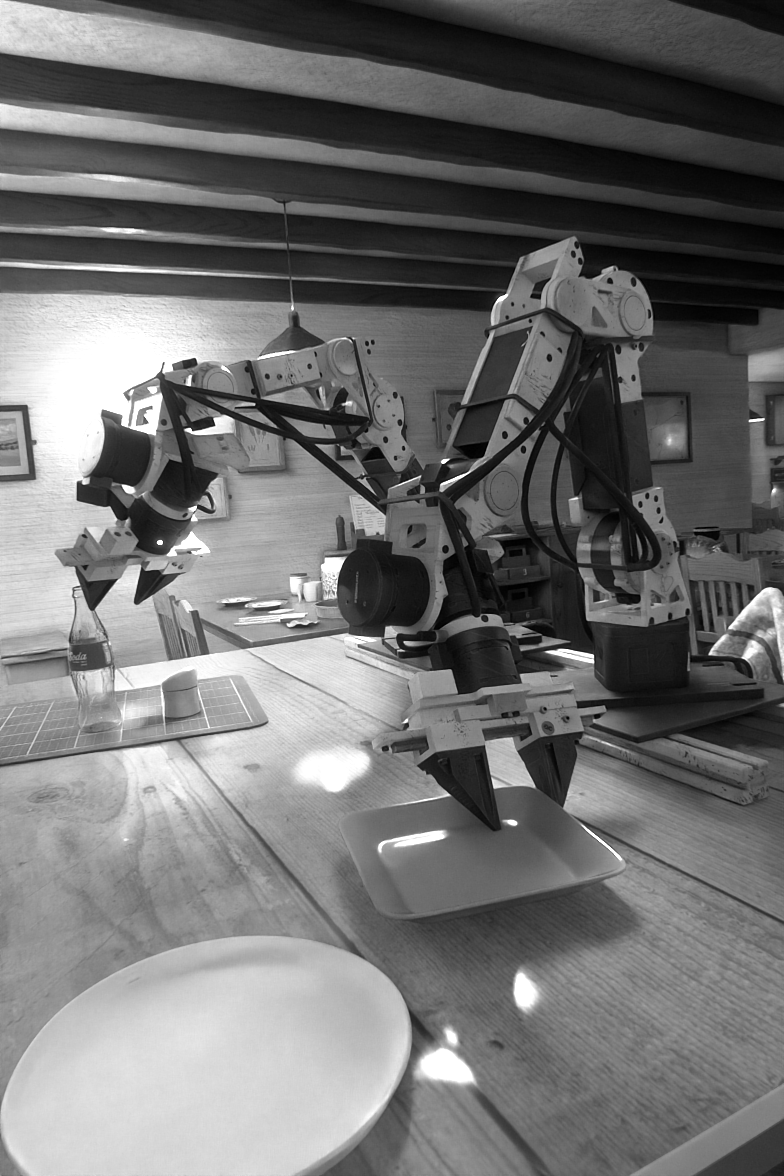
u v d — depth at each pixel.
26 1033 0.391
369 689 1.059
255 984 0.410
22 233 3.053
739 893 0.475
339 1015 0.381
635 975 0.404
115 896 0.531
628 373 0.736
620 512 0.725
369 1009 0.383
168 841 0.615
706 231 3.481
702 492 5.812
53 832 0.648
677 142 2.661
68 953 0.463
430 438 4.749
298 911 0.495
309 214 3.105
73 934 0.484
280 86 2.120
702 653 3.199
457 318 4.776
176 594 4.135
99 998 0.400
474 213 2.943
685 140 2.648
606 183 2.726
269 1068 0.347
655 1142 0.298
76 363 3.835
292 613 3.030
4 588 3.761
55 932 0.488
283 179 2.593
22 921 0.504
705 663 0.869
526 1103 0.324
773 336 5.488
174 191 2.778
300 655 1.330
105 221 2.788
